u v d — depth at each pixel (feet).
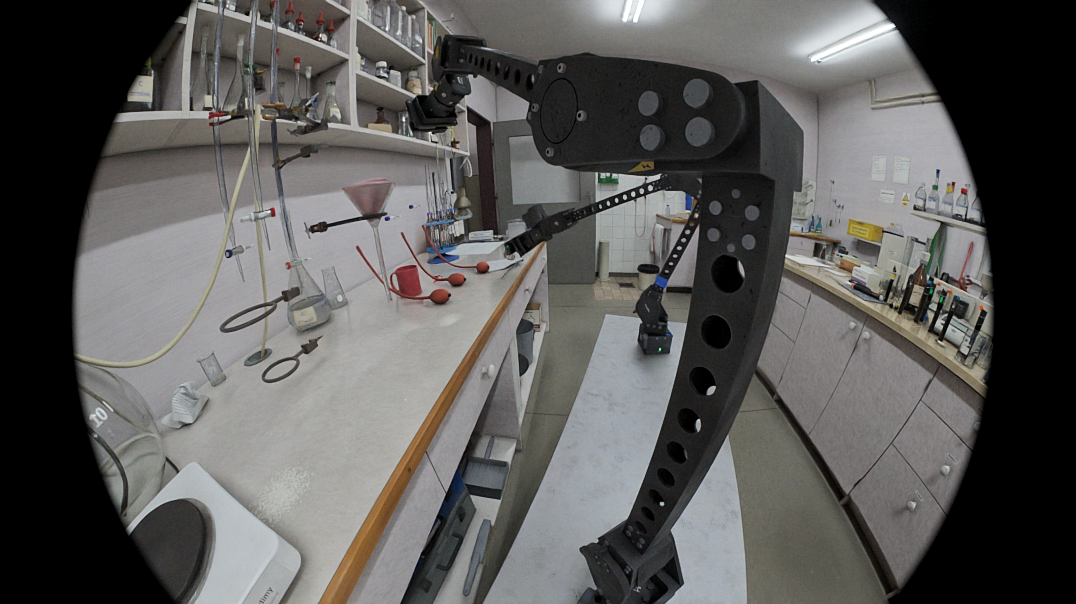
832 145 6.655
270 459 0.937
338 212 3.176
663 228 9.152
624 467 1.603
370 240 3.928
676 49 6.762
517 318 3.642
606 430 1.919
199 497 0.480
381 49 2.775
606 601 0.697
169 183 0.975
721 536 1.036
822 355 3.050
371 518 0.786
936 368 1.055
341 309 2.799
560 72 0.365
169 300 1.129
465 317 2.429
